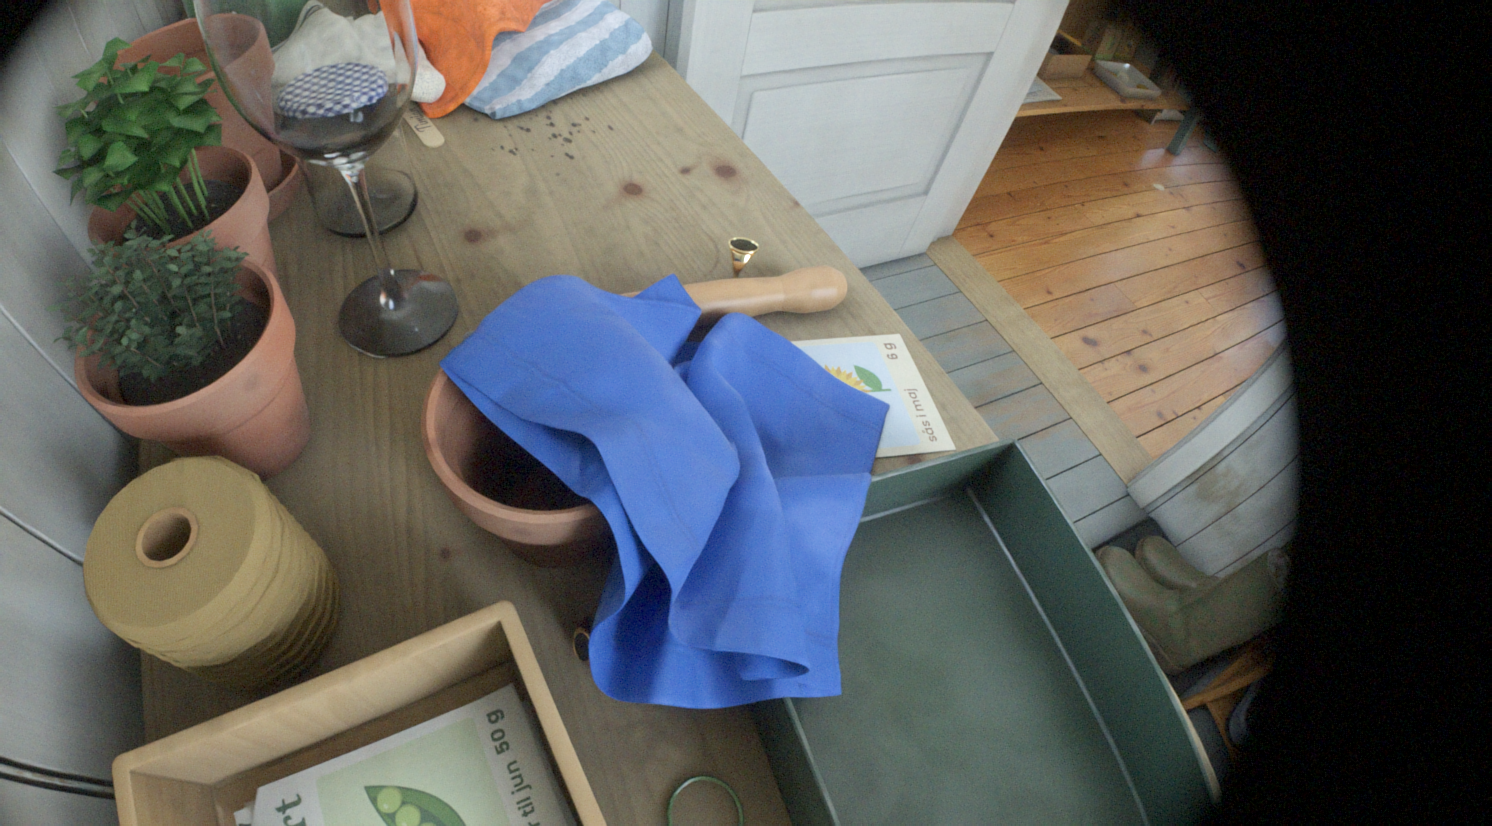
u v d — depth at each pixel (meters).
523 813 0.213
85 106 0.246
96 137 0.243
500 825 0.210
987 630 0.259
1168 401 1.447
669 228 0.397
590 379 0.218
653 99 0.482
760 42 1.005
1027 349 1.523
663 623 0.216
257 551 0.196
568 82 0.468
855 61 1.095
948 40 1.112
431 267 0.377
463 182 0.422
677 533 0.196
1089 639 0.239
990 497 0.282
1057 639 0.256
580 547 0.243
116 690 0.249
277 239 0.392
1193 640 1.000
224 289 0.236
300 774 0.218
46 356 0.268
